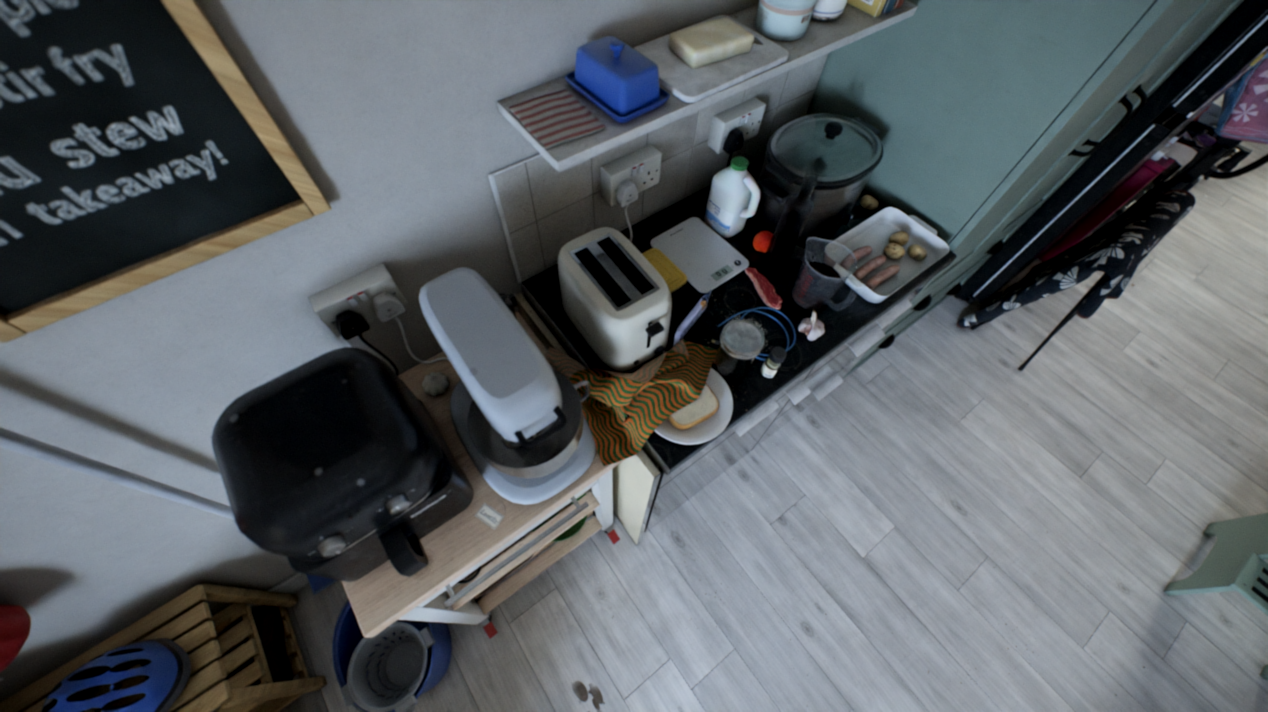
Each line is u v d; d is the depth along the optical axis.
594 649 1.562
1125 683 1.537
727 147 1.194
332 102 0.664
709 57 0.841
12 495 0.789
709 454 1.199
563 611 1.616
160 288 0.701
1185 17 0.952
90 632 1.154
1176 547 1.757
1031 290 1.881
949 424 1.996
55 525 0.880
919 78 1.119
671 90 0.825
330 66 0.633
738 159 1.127
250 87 0.582
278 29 0.574
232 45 0.560
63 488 0.836
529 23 0.749
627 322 0.901
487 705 1.480
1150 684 1.537
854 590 1.666
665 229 1.283
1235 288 2.410
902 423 1.994
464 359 0.700
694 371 1.020
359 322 0.888
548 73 0.830
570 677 1.521
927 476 1.880
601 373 1.052
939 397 2.060
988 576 1.696
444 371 1.083
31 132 0.506
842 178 1.106
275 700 1.427
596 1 0.788
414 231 0.896
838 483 1.859
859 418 2.002
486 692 1.497
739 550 1.727
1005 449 1.943
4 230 0.547
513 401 0.671
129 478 0.829
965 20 0.992
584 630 1.589
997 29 0.957
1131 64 0.961
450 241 0.965
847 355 1.448
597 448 0.973
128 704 1.025
